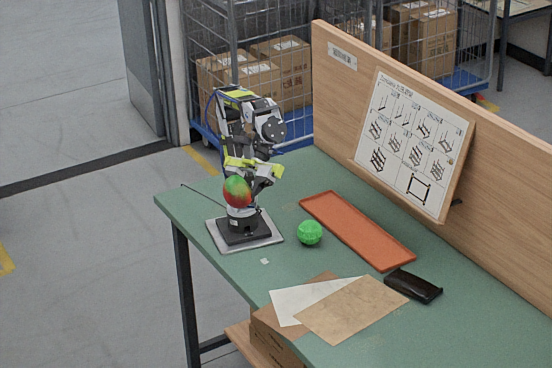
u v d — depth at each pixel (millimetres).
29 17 6920
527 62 5883
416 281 2647
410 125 2784
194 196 3139
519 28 5874
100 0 7183
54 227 4481
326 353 2447
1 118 5502
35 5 7136
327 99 3239
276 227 2962
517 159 2464
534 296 2569
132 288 4048
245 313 3876
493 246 2664
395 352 2441
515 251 2584
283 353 3232
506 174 2521
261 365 3365
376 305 2606
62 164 5005
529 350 2430
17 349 3730
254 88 4640
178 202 3110
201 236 2933
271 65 4692
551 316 2531
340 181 3190
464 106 2593
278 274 2749
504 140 2487
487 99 5500
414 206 2753
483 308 2583
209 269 4148
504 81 5702
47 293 4038
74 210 4606
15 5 7152
